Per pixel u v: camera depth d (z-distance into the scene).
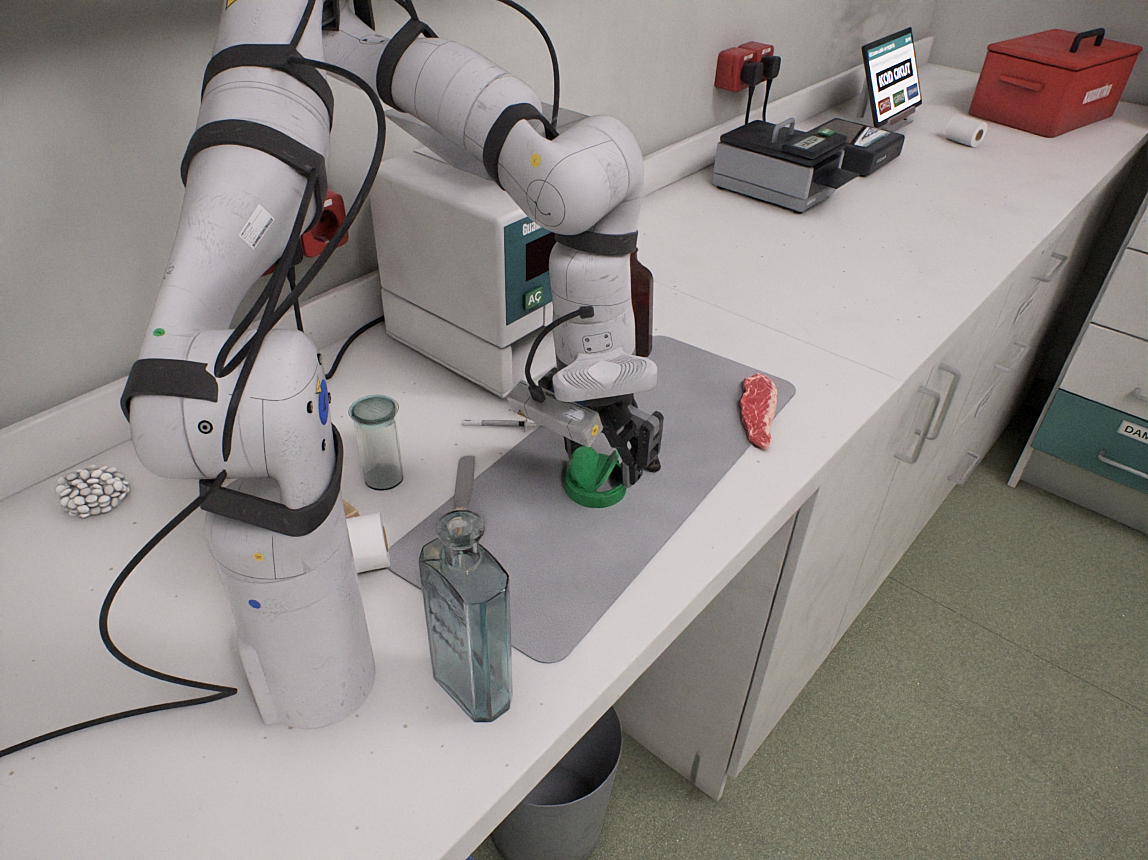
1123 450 2.015
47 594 0.752
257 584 0.546
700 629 1.333
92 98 0.777
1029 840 1.505
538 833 1.315
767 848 1.483
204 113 0.570
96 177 0.809
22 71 0.726
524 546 0.810
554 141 0.621
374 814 0.600
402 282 1.022
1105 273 2.275
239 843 0.581
